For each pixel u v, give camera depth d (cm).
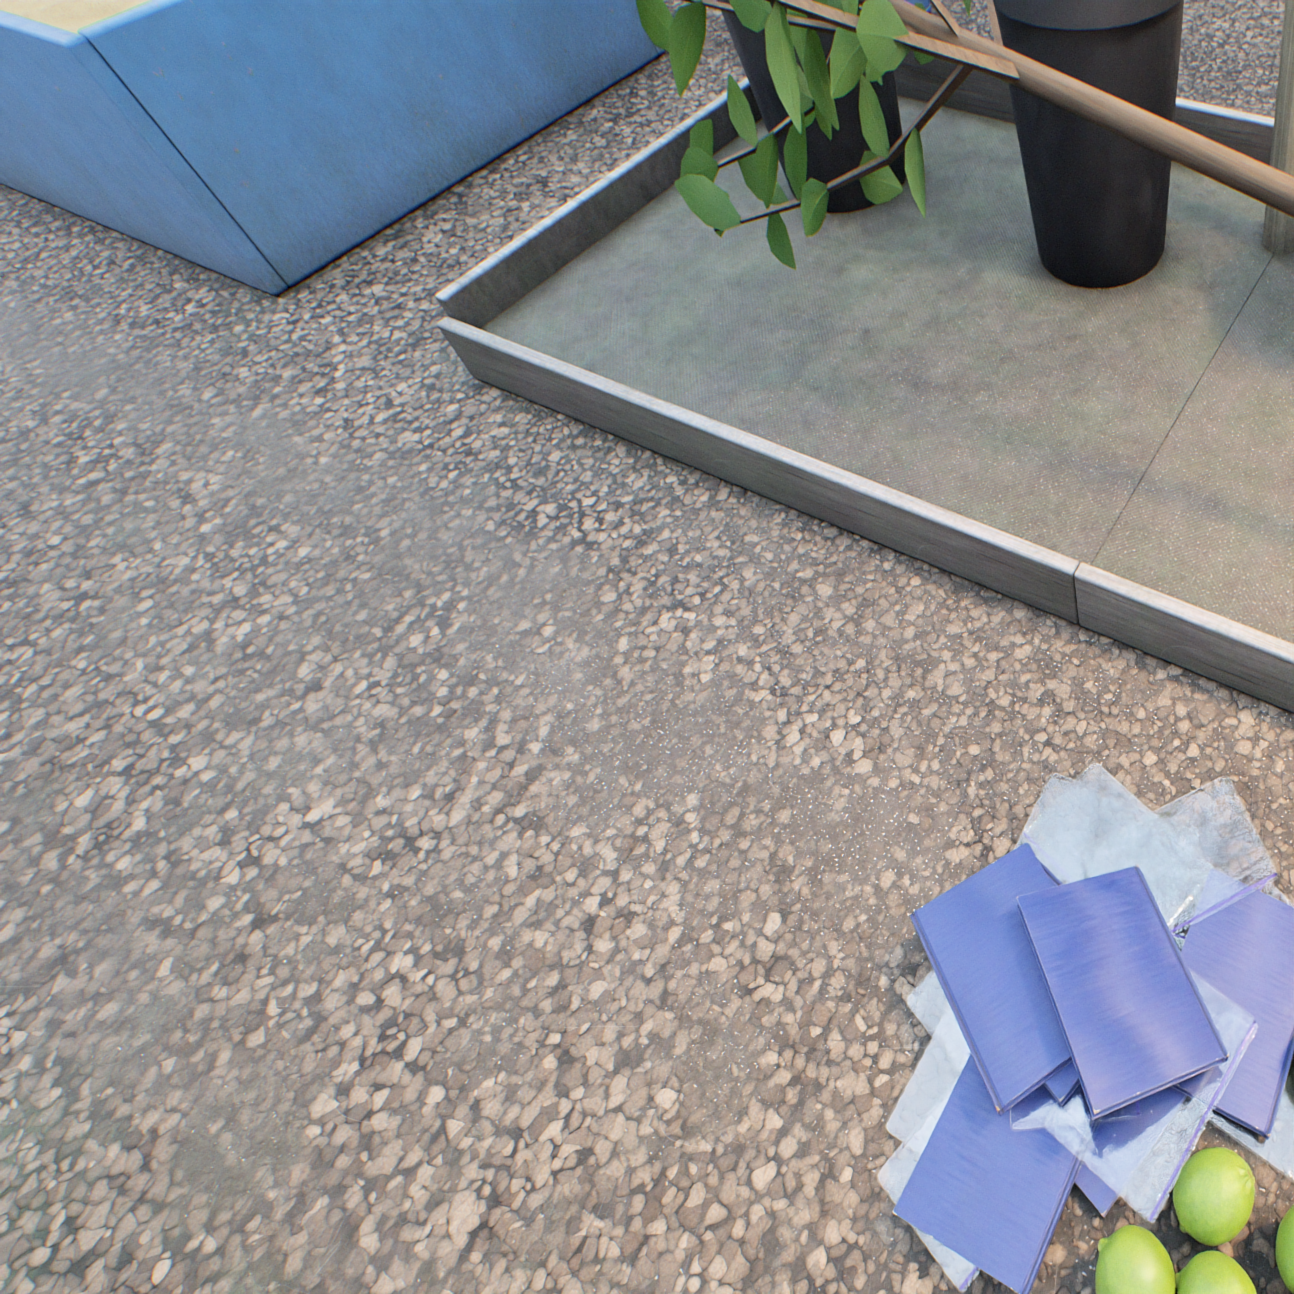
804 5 55.5
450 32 120.2
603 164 129.1
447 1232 55.0
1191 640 73.5
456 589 84.2
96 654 80.8
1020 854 61.8
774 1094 59.0
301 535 88.6
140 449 96.4
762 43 96.0
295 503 91.2
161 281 114.5
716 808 70.8
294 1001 63.1
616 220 110.5
